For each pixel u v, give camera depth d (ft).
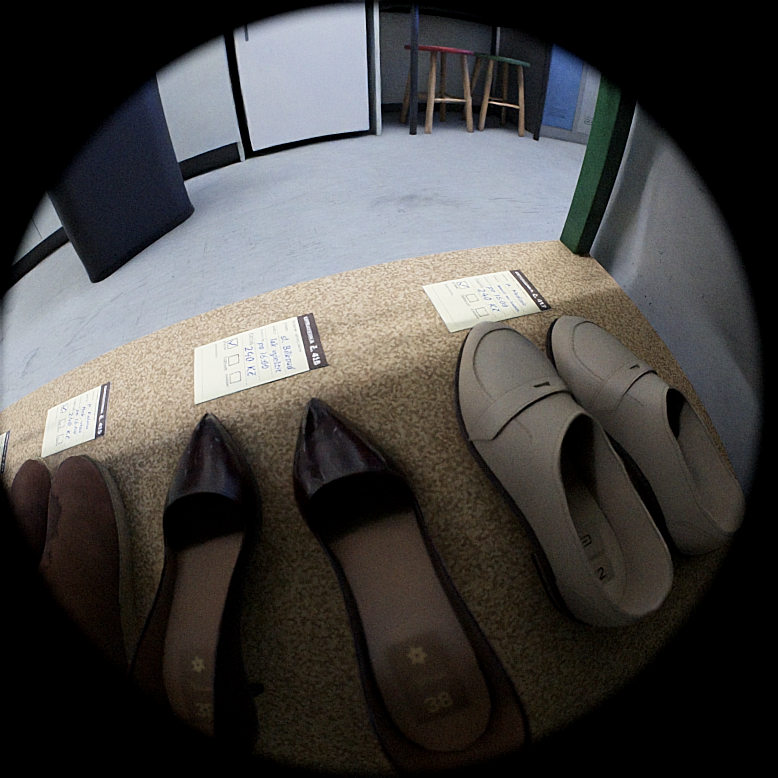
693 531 0.566
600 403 0.878
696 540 0.555
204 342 1.174
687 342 1.117
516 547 0.790
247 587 0.744
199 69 2.173
